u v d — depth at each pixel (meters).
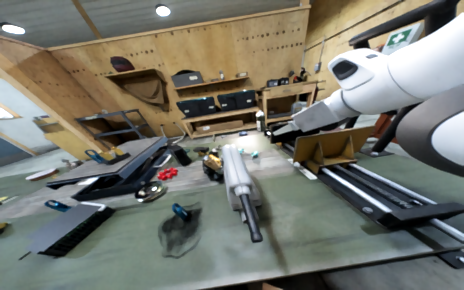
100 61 1.843
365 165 0.368
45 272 0.232
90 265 0.231
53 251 0.243
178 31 1.726
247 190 0.187
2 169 2.500
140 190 0.386
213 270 0.197
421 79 0.119
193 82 2.056
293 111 2.283
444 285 0.405
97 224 0.309
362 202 0.260
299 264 0.188
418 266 0.451
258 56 2.008
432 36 0.112
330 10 3.303
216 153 0.435
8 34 2.998
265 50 1.967
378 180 0.281
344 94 0.175
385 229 0.213
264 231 0.240
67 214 0.315
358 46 0.312
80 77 1.940
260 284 0.470
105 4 2.620
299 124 0.269
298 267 0.185
